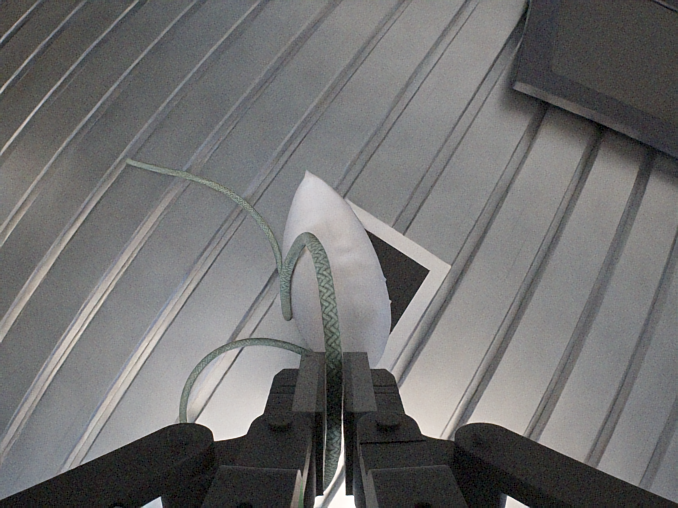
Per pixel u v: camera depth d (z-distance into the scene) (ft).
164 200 0.988
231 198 0.975
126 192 0.976
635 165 1.062
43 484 0.208
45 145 0.997
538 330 0.944
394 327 0.930
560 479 0.227
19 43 1.073
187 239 0.956
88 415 0.852
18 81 1.070
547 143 1.061
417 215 0.995
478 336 0.935
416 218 0.993
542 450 0.256
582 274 0.981
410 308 0.942
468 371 0.915
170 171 0.977
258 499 0.193
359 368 0.384
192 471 0.250
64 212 0.957
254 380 0.890
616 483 0.219
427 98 1.073
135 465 0.235
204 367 0.882
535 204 1.017
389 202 0.999
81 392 0.862
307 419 0.295
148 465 0.236
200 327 0.911
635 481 0.868
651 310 1.009
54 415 0.846
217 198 0.982
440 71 1.096
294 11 1.124
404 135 1.044
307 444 0.266
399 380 0.936
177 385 0.879
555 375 0.960
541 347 0.935
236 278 0.940
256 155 1.013
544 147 1.057
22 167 0.980
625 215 1.068
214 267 0.944
